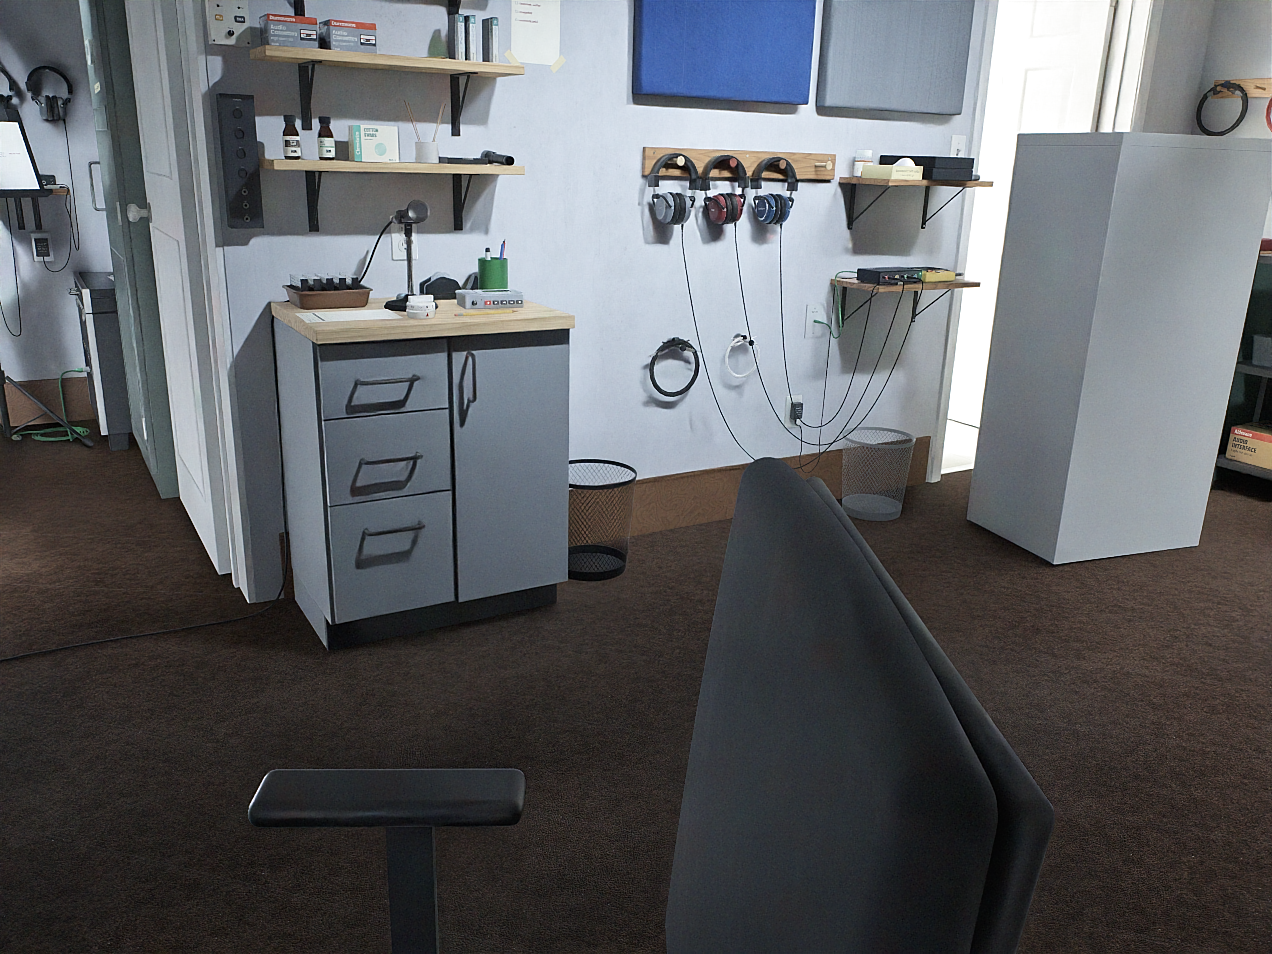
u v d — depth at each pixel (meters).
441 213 2.724
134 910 1.642
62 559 2.996
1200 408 3.212
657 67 2.873
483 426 2.479
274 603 2.701
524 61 2.726
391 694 2.316
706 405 3.348
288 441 2.583
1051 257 3.096
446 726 2.195
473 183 2.746
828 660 0.458
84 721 2.169
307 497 2.477
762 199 3.181
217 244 2.468
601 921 1.652
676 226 3.105
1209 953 1.627
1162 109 4.113
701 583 2.975
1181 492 3.292
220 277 2.492
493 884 1.727
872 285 3.306
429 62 2.437
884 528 3.473
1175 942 1.647
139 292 3.319
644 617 2.744
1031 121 4.363
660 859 1.802
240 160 2.398
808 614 0.500
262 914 1.643
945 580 3.055
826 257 3.436
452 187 2.720
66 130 4.113
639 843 1.842
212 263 2.531
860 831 0.391
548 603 2.802
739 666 0.612
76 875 1.716
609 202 2.968
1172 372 3.126
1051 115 4.281
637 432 3.238
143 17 2.726
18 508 3.393
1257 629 2.794
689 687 2.390
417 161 2.550
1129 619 2.830
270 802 0.861
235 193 2.412
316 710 2.241
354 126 2.463
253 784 1.975
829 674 0.453
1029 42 4.317
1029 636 2.707
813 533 0.554
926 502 3.755
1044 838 0.367
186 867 1.743
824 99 3.202
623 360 3.139
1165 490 3.264
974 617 2.810
